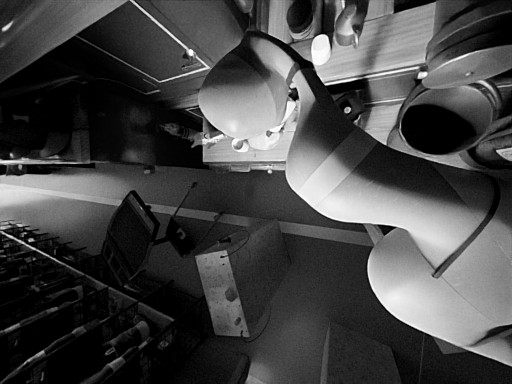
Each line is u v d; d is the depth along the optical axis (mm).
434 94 580
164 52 502
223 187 1901
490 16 343
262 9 646
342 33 542
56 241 3566
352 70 583
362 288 1393
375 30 552
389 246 254
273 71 253
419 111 694
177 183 2187
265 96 256
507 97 692
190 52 489
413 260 218
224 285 918
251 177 1753
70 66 526
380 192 200
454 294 189
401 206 196
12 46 180
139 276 2616
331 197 226
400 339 1305
